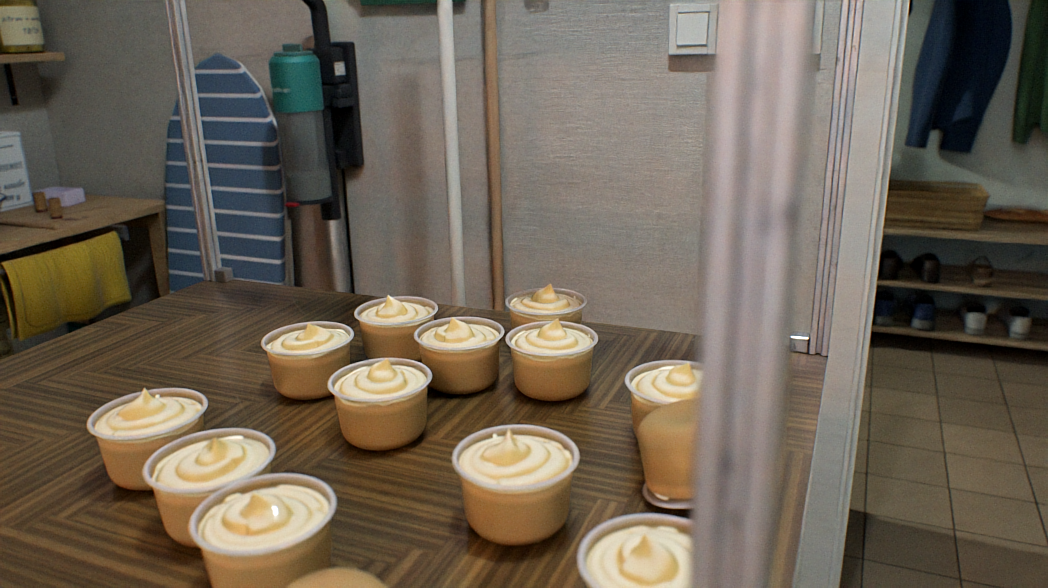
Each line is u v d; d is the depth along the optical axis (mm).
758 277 193
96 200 1939
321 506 520
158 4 1799
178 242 1862
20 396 808
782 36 175
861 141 1308
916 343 3071
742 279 199
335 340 789
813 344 860
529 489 536
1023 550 1864
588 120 1489
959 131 2942
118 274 1724
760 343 197
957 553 1860
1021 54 2772
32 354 915
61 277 1606
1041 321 3024
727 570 225
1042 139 2909
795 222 192
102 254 1689
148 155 1945
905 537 1923
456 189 1257
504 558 545
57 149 2064
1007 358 2916
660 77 1415
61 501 623
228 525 495
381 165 1694
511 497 533
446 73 1202
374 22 1602
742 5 176
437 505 607
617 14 1412
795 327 1451
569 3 1439
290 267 1797
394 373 694
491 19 1461
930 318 2944
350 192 1745
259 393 803
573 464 551
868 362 2911
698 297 1506
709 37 1342
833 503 1510
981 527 1953
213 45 1773
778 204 186
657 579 432
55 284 1597
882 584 1765
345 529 580
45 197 1883
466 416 745
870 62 1269
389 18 1586
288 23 1681
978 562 1827
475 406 765
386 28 1595
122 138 1963
